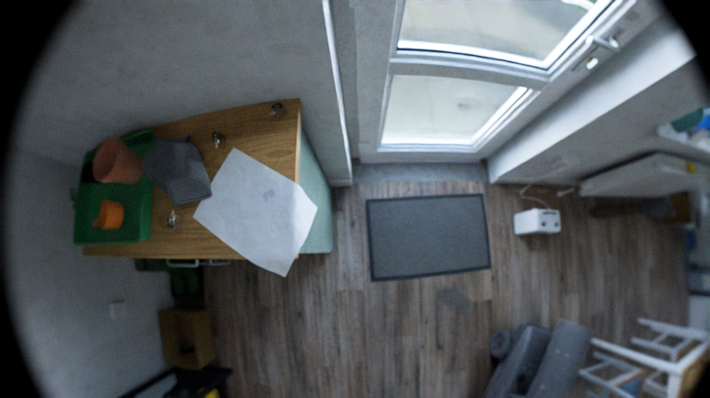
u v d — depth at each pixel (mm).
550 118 797
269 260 503
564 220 1371
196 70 387
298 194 526
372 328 1276
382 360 1252
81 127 426
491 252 1337
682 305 1284
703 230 1291
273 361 1238
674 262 1342
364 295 1299
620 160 900
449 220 1352
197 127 542
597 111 556
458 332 1276
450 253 1329
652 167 707
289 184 523
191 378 1096
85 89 311
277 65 428
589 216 1379
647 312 1281
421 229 1343
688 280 1313
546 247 1346
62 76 248
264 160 530
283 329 1266
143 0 199
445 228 1346
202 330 1162
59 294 529
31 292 411
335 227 1344
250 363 1231
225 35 321
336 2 411
